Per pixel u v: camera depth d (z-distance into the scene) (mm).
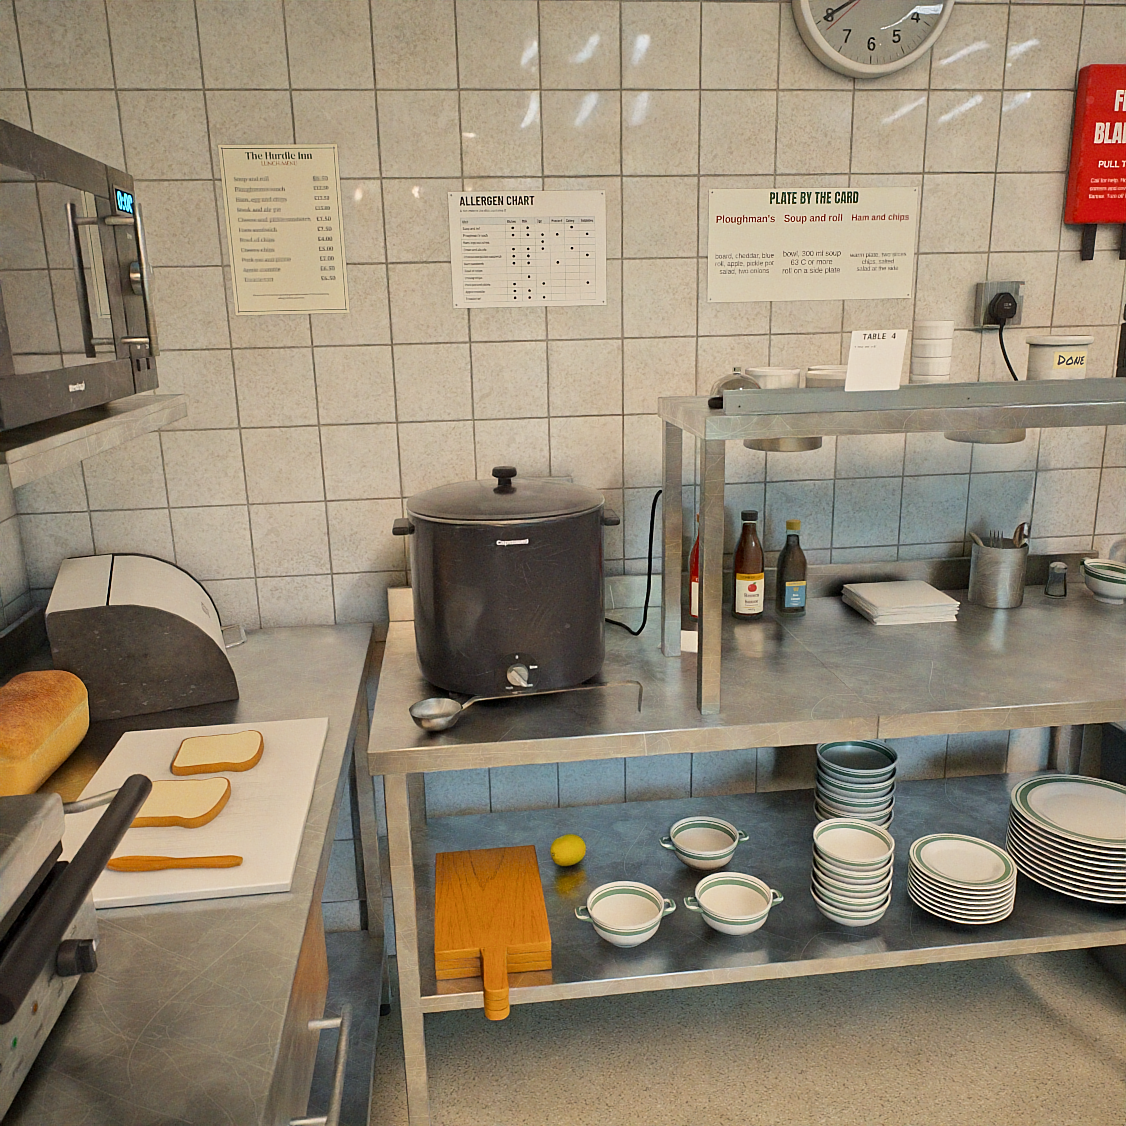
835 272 1936
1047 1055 2006
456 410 1920
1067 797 1880
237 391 1863
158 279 1797
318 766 1350
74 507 1882
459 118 1790
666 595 1721
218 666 1578
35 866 842
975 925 1689
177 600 1644
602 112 1814
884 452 2043
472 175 1815
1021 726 1519
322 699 1595
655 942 1663
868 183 1902
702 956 1625
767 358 1966
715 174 1866
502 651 1536
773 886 1815
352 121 1770
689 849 1824
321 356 1865
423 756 1415
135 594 1584
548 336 1904
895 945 1641
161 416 1336
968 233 1949
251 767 1331
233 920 1019
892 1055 2016
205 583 1948
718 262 1905
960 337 2001
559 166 1829
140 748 1402
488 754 1426
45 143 1022
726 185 1872
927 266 1956
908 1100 1902
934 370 1567
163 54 1708
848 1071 1977
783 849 1937
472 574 1509
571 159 1828
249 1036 855
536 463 1964
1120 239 1988
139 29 1694
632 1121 1868
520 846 1868
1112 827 1771
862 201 1907
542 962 1595
